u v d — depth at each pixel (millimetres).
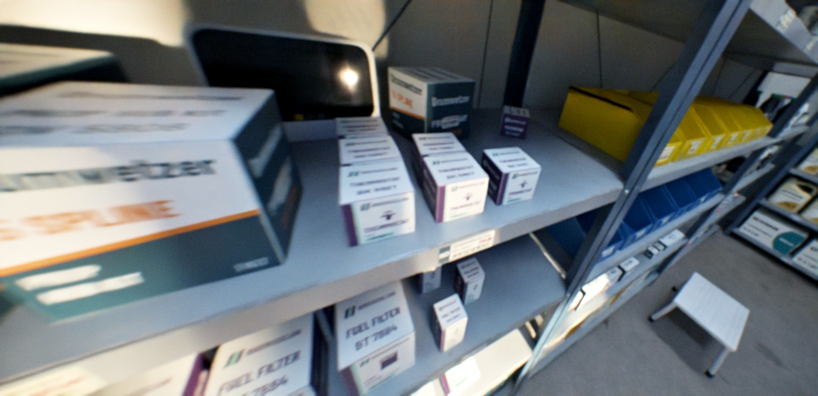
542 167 445
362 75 391
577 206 373
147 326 153
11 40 308
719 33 322
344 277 204
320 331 391
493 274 623
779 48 797
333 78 369
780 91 2269
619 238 735
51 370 131
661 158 523
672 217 961
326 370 391
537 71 773
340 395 383
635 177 438
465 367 698
